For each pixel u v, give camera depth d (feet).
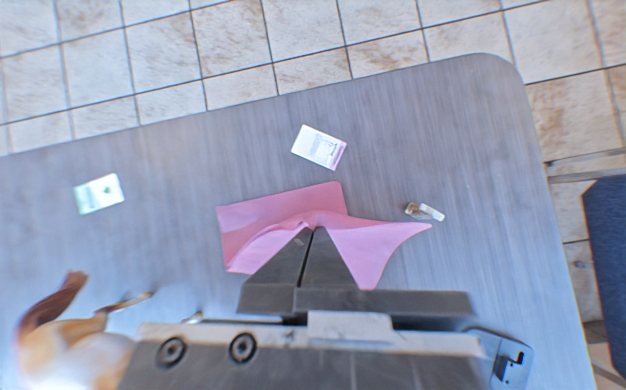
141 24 3.749
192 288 1.021
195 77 3.651
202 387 0.209
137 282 1.041
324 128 1.004
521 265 0.927
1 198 1.104
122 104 3.726
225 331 0.239
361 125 0.993
